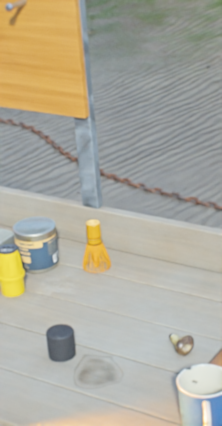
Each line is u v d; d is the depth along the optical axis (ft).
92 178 6.505
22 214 7.000
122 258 6.541
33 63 6.297
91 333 5.704
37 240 6.326
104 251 6.375
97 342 5.610
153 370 5.312
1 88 6.538
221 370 4.827
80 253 6.655
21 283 6.176
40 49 6.217
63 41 6.091
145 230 6.437
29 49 6.266
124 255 6.579
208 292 6.038
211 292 6.035
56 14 6.033
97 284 6.242
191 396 4.653
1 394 5.210
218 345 5.486
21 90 6.449
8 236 6.827
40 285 6.287
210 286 6.105
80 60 6.091
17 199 6.963
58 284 6.281
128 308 5.938
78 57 6.080
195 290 6.073
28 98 6.446
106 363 5.409
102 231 6.648
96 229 6.289
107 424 4.904
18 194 6.941
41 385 5.259
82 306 5.998
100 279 6.300
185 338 5.390
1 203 7.070
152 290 6.118
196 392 4.923
